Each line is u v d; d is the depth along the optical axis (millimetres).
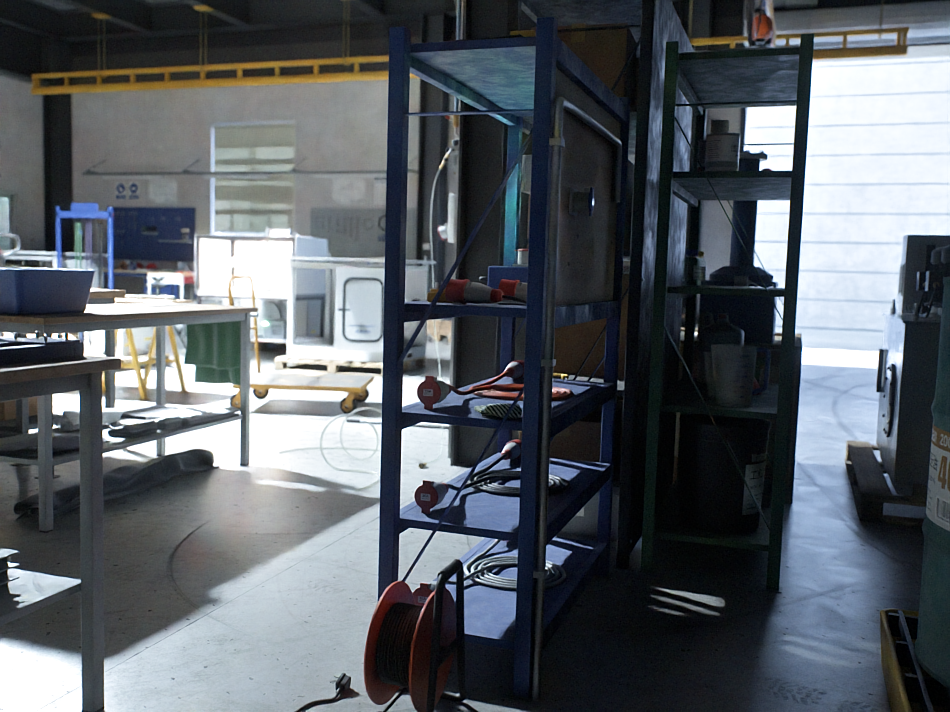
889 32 10591
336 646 2479
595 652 2489
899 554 3474
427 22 13696
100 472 2038
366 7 13367
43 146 16077
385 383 2259
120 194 15977
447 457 5012
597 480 2856
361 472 4584
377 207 14376
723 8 12441
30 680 2231
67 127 16120
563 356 3636
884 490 3997
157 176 15122
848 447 5006
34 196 15955
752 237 4439
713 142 3058
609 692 2254
